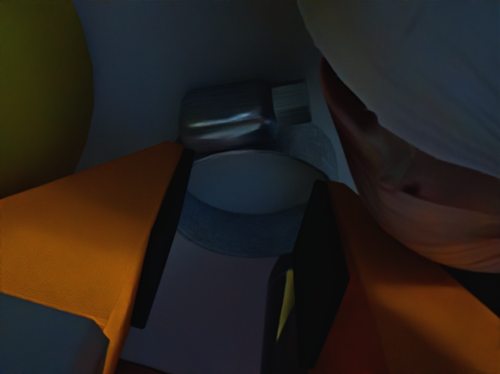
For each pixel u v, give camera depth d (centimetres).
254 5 10.1
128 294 6.2
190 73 11.4
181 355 20.2
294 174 13.0
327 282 7.1
